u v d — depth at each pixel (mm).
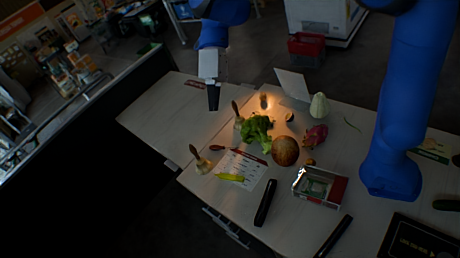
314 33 2635
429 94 375
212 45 652
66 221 1517
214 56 616
